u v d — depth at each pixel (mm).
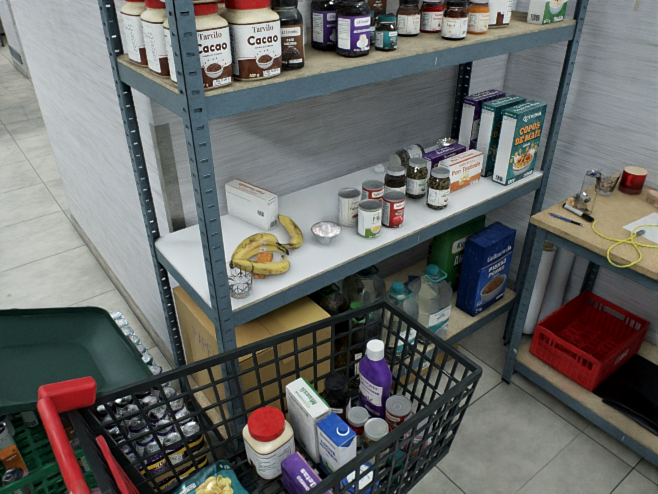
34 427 1704
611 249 1785
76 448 1523
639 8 2008
